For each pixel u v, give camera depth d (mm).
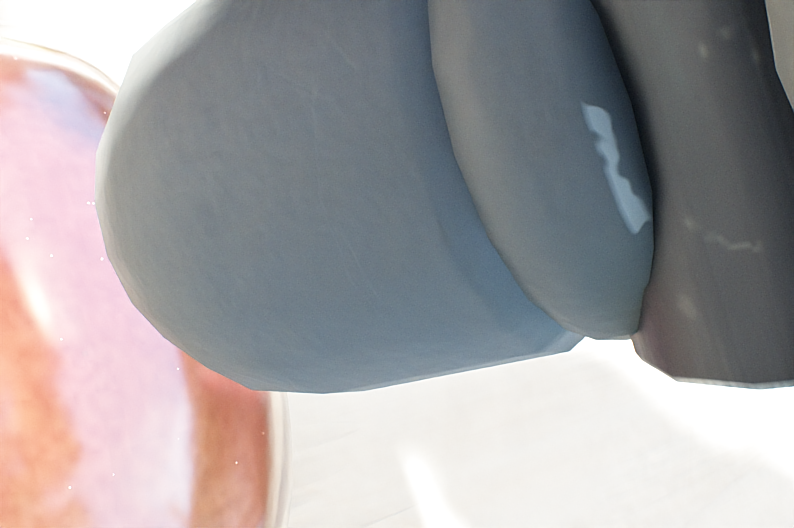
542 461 128
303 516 106
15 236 62
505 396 129
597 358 141
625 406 141
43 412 58
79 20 112
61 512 58
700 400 151
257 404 69
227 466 66
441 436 120
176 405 63
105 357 61
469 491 120
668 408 146
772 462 156
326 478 109
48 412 58
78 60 73
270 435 70
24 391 58
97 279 63
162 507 61
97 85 72
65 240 63
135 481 60
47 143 66
